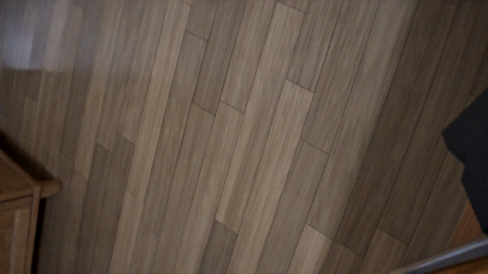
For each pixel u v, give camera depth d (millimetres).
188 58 1409
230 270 1411
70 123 1711
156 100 1488
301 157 1255
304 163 1252
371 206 1170
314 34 1201
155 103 1492
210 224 1430
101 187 1660
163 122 1483
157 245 1551
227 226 1399
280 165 1289
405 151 1114
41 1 1736
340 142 1196
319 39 1196
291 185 1278
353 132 1176
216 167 1397
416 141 1098
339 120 1191
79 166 1709
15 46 1847
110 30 1562
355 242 1201
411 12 1072
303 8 1209
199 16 1374
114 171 1617
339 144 1198
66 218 1782
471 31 1009
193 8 1382
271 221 1321
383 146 1140
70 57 1677
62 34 1689
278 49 1257
